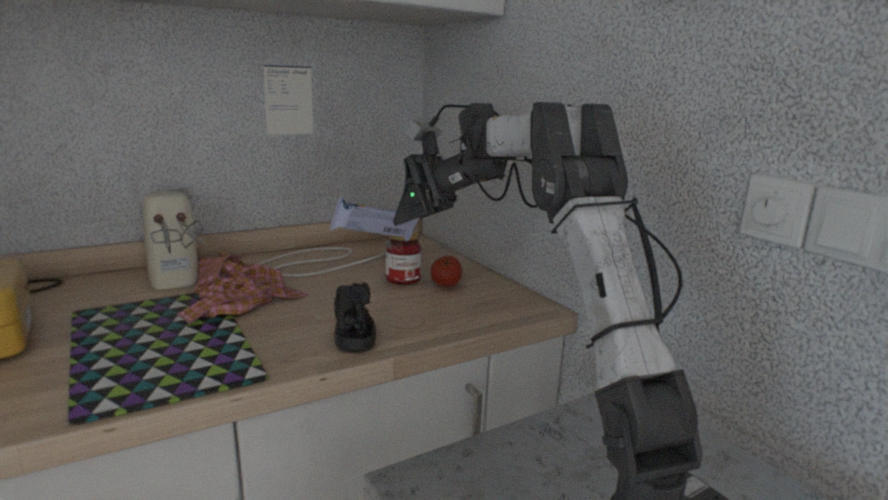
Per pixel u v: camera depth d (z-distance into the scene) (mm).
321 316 967
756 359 744
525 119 718
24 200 1043
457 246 1364
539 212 1089
